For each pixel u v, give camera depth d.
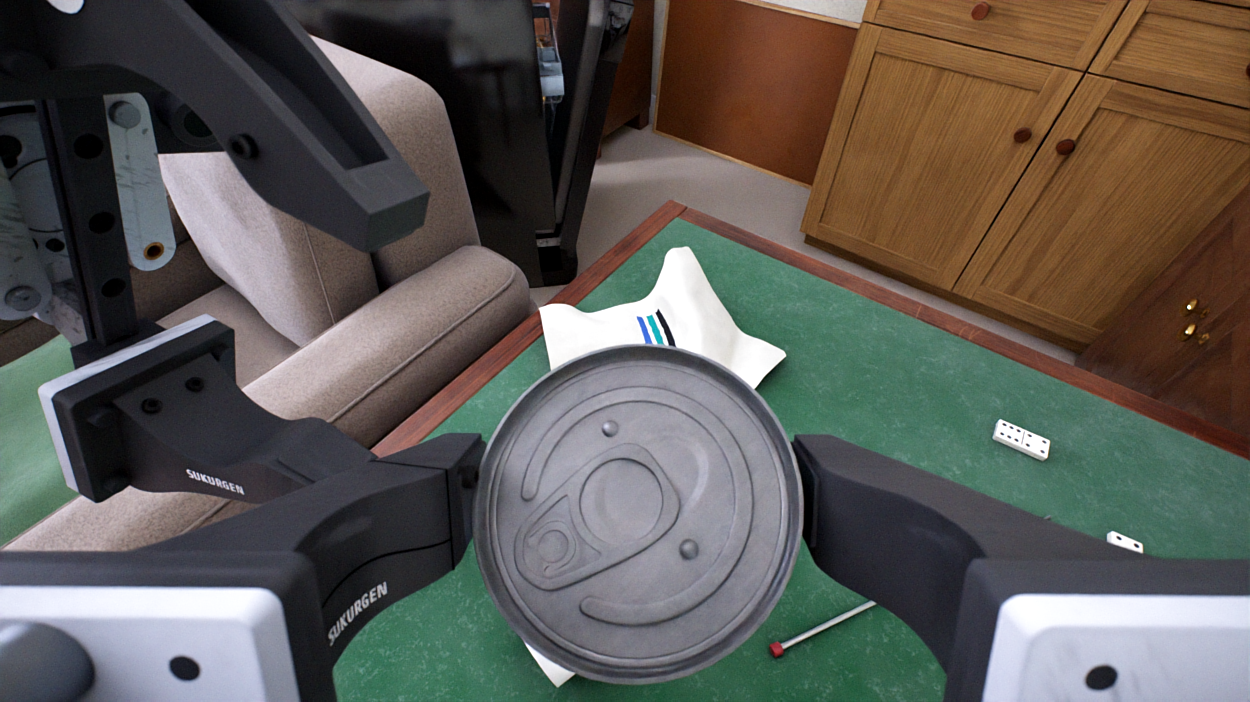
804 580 0.472
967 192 1.437
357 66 0.750
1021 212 1.384
